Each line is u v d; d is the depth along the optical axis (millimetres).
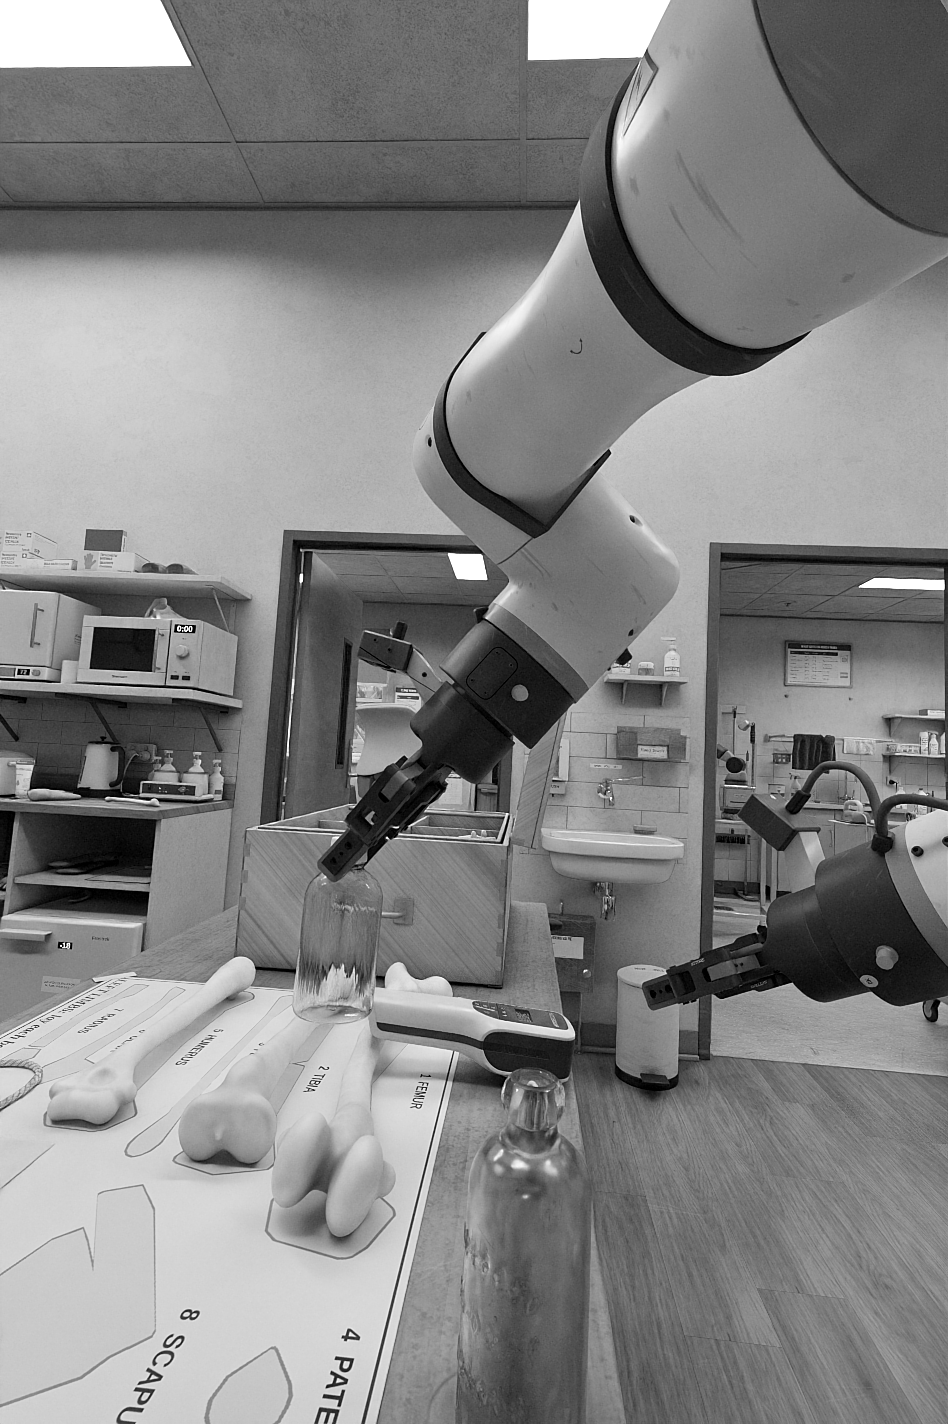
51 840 2502
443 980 863
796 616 6609
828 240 201
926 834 409
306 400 3018
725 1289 1485
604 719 2798
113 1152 538
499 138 2713
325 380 3021
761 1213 1746
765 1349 1339
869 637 6564
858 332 2876
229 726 2898
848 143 177
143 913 2392
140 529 3015
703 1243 1623
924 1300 1491
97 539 2923
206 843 2640
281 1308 398
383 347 3016
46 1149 537
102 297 3132
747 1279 1518
